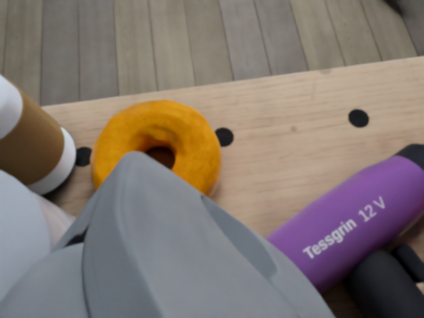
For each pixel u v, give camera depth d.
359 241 0.234
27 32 1.472
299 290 0.089
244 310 0.058
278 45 1.439
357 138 0.315
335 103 0.327
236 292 0.062
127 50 1.437
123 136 0.278
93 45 1.447
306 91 0.332
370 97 0.329
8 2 1.529
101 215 0.065
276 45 1.439
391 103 0.327
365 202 0.241
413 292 0.232
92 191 0.300
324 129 0.318
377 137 0.315
